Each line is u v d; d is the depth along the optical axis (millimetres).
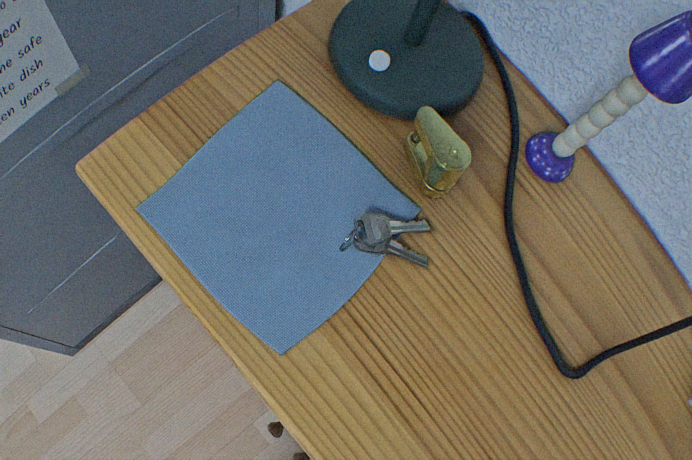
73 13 354
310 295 329
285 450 1121
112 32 403
